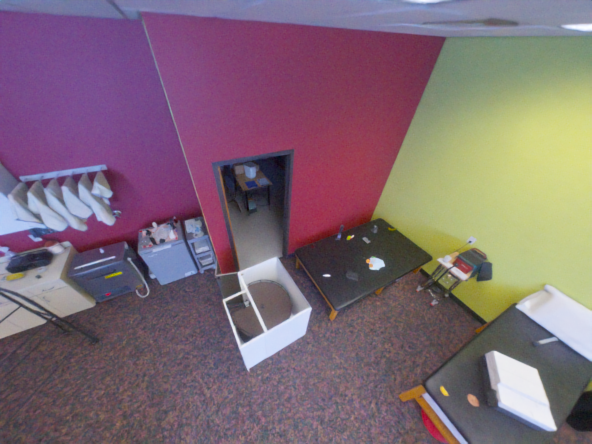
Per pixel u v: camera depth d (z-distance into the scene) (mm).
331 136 2660
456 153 2784
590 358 2088
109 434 2126
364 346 2829
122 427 2167
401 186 3659
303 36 1838
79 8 1344
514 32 1713
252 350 2202
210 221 2608
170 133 2666
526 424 1716
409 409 2347
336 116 2509
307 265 3244
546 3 731
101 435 2119
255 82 1887
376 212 4354
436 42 2516
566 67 1854
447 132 2807
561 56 1860
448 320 3140
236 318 2523
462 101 2572
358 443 2132
